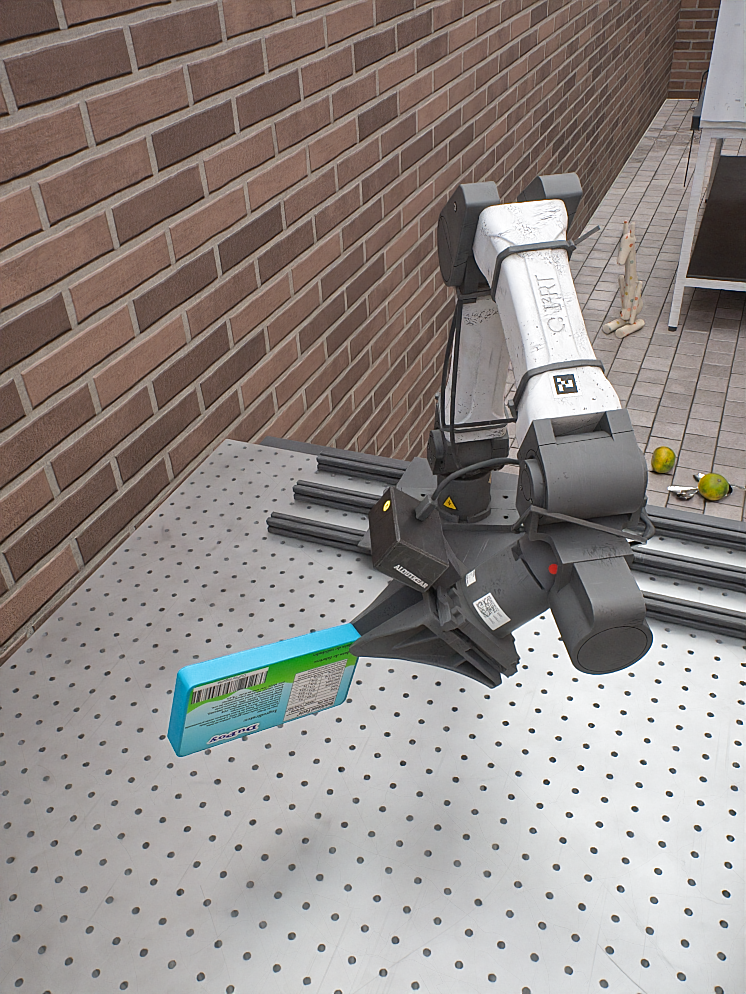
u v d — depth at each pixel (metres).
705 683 0.841
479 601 0.648
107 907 0.691
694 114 2.947
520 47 2.647
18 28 0.924
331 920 0.672
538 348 0.603
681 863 0.695
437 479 1.005
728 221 3.608
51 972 0.653
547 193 0.645
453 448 0.832
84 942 0.670
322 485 1.109
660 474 2.580
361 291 1.889
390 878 0.697
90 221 1.075
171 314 1.265
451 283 0.729
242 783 0.776
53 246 1.026
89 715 0.849
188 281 1.288
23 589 1.091
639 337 3.309
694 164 5.024
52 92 0.982
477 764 0.779
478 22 2.253
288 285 1.576
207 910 0.684
